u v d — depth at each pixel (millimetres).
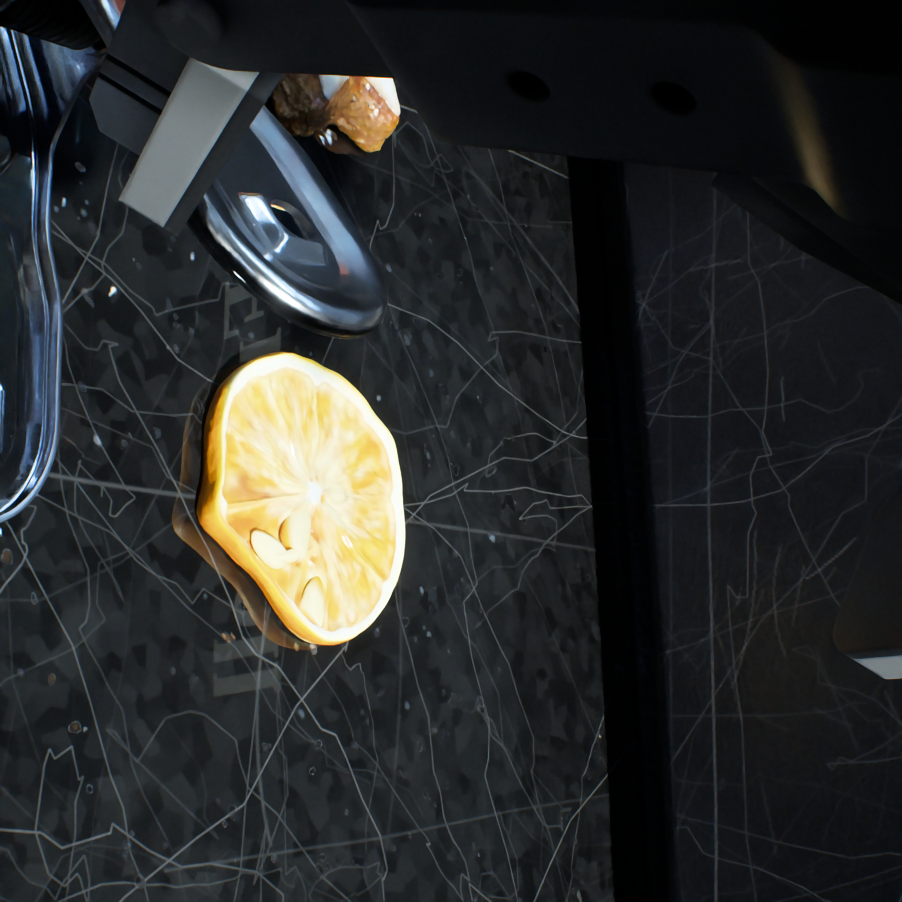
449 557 278
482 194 321
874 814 266
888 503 166
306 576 238
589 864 294
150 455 219
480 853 265
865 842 265
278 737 228
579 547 320
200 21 96
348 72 97
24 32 181
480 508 291
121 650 205
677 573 305
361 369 269
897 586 155
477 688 276
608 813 305
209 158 120
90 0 164
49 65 198
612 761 311
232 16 97
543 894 278
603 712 313
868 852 264
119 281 222
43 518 199
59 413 198
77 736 195
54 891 185
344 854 234
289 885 222
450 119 87
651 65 73
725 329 314
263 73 108
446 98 85
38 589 196
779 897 272
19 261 195
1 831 180
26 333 195
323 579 240
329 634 237
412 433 278
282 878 221
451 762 264
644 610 330
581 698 306
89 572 204
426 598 269
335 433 252
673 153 80
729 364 311
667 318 323
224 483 226
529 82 82
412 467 275
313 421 248
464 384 297
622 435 346
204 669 218
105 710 200
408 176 297
